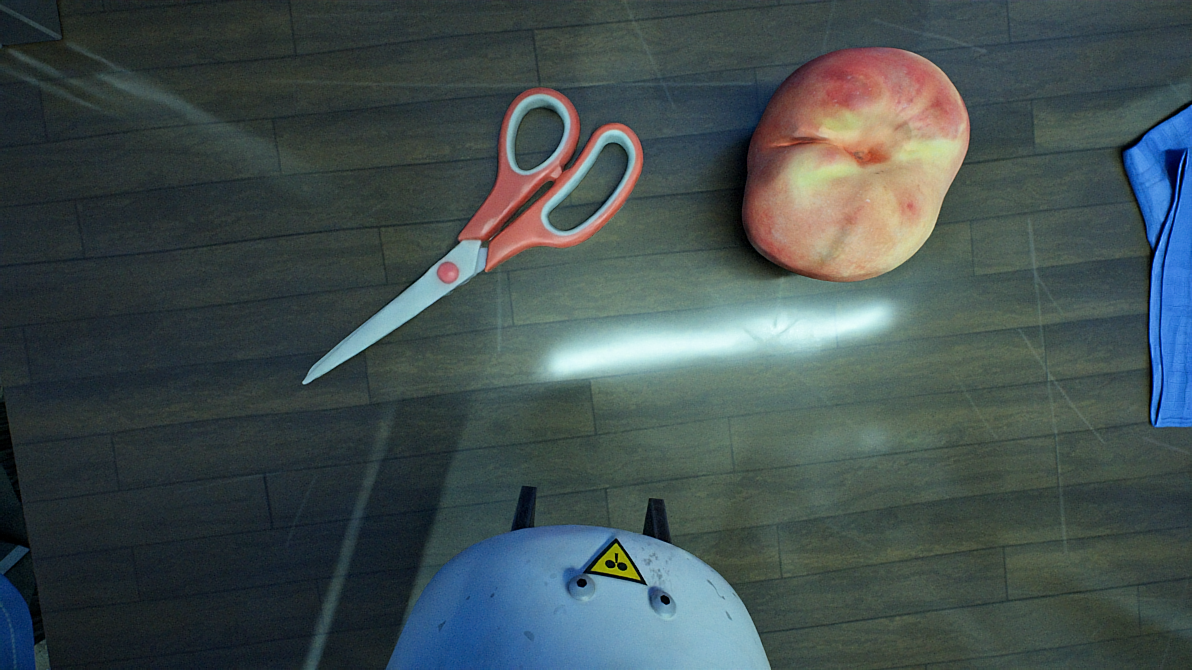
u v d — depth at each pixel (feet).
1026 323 0.805
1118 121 0.795
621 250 0.781
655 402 0.793
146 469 0.775
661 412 0.794
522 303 0.780
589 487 0.796
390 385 0.780
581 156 0.738
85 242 0.757
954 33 0.781
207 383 0.772
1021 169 0.794
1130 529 0.826
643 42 0.768
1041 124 0.791
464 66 0.762
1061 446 0.816
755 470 0.803
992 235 0.797
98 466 0.773
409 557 0.793
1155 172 0.772
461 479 0.790
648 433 0.795
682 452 0.798
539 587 0.256
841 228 0.554
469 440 0.787
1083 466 0.818
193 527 0.781
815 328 0.795
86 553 0.778
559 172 0.743
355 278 0.771
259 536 0.785
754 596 0.812
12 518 2.143
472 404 0.785
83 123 0.749
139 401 0.770
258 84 0.754
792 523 0.809
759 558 0.810
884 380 0.802
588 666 0.215
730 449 0.800
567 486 0.795
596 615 0.240
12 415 0.765
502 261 0.753
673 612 0.250
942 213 0.793
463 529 0.793
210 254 0.763
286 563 0.788
